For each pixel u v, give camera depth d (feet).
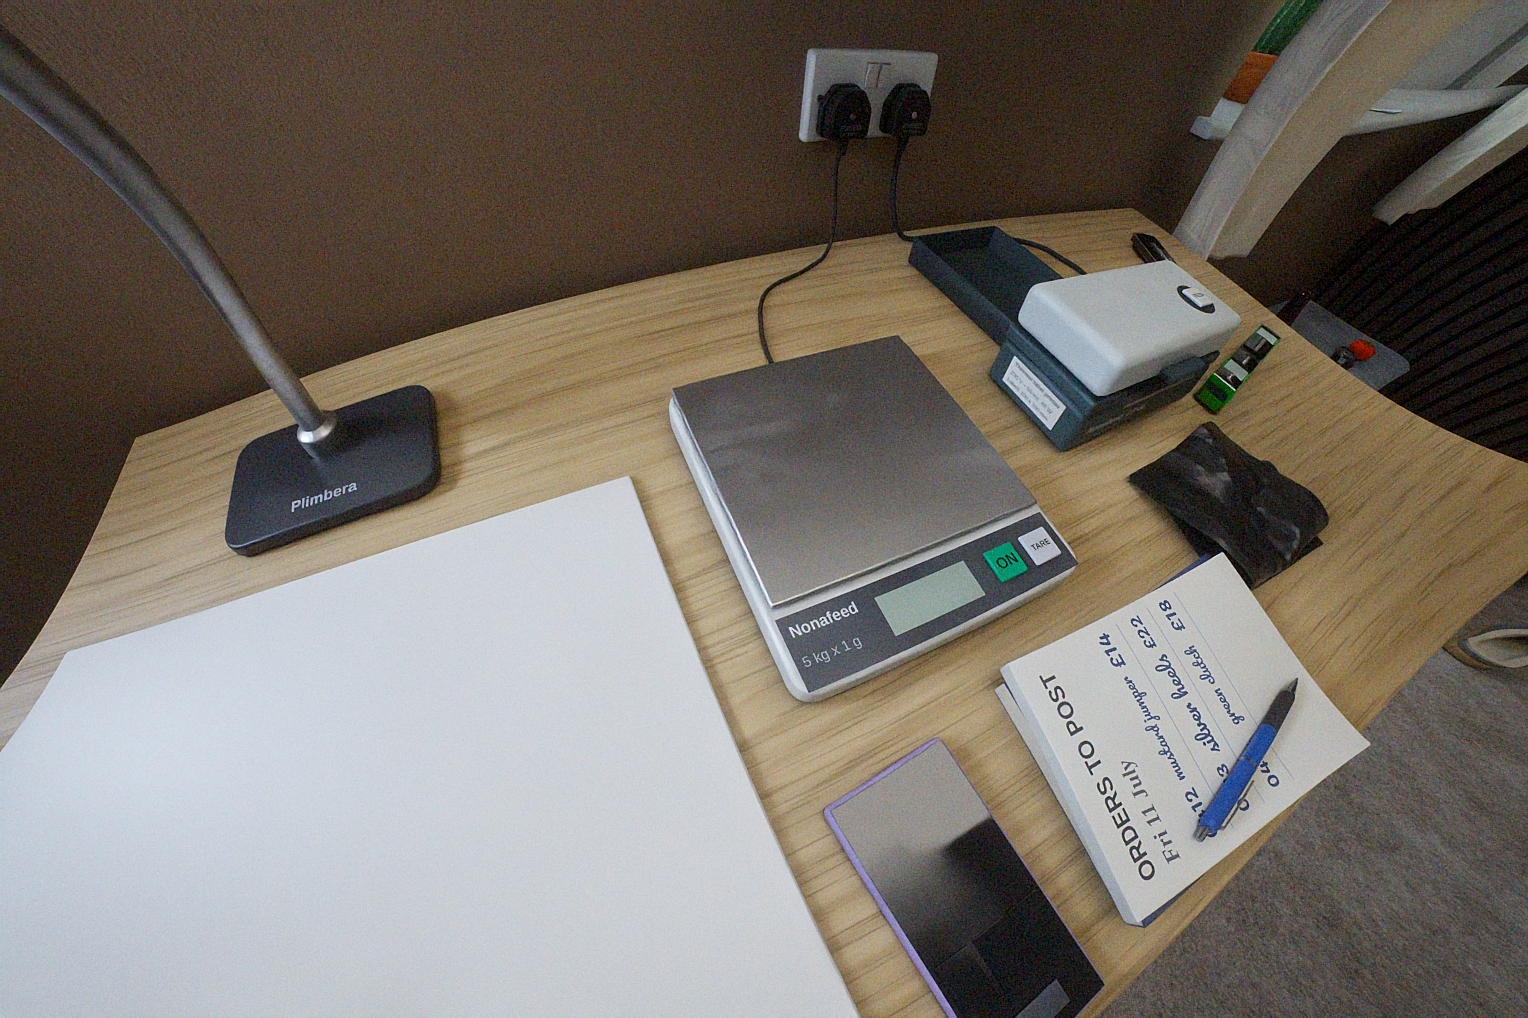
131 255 0.971
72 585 0.925
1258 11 1.771
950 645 0.992
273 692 0.830
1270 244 3.638
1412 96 3.196
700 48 1.240
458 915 0.661
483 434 1.252
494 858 0.721
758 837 0.772
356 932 0.624
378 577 0.995
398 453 1.149
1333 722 0.799
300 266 1.195
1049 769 0.826
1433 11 1.739
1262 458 1.344
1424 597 1.065
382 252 1.287
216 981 0.579
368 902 0.652
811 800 0.822
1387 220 3.317
